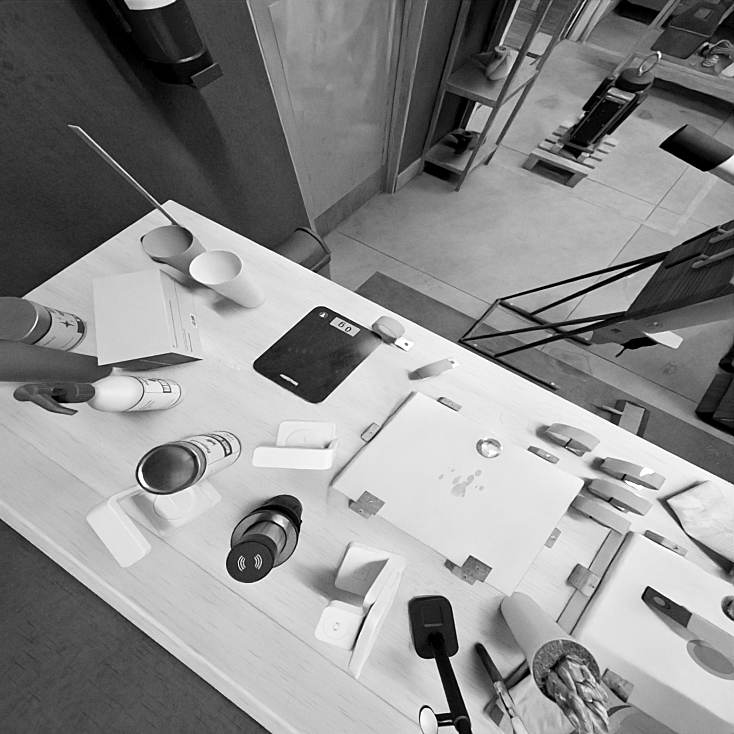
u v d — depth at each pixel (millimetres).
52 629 220
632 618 296
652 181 1671
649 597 297
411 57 967
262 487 356
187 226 476
